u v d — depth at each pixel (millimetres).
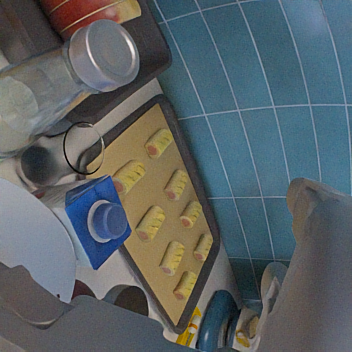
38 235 204
